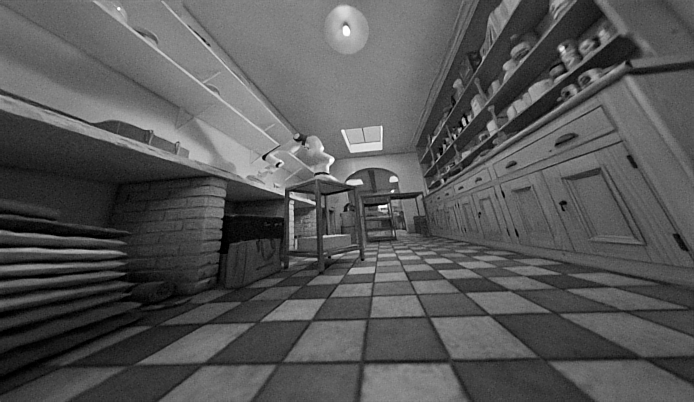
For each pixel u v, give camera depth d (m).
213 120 1.491
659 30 0.665
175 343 0.423
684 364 0.277
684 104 0.560
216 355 0.374
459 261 1.065
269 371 0.318
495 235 1.428
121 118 1.000
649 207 0.593
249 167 1.975
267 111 1.901
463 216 1.932
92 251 0.517
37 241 0.441
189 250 0.818
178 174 0.873
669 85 0.582
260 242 0.966
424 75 2.320
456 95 2.335
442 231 2.679
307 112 2.897
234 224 0.998
